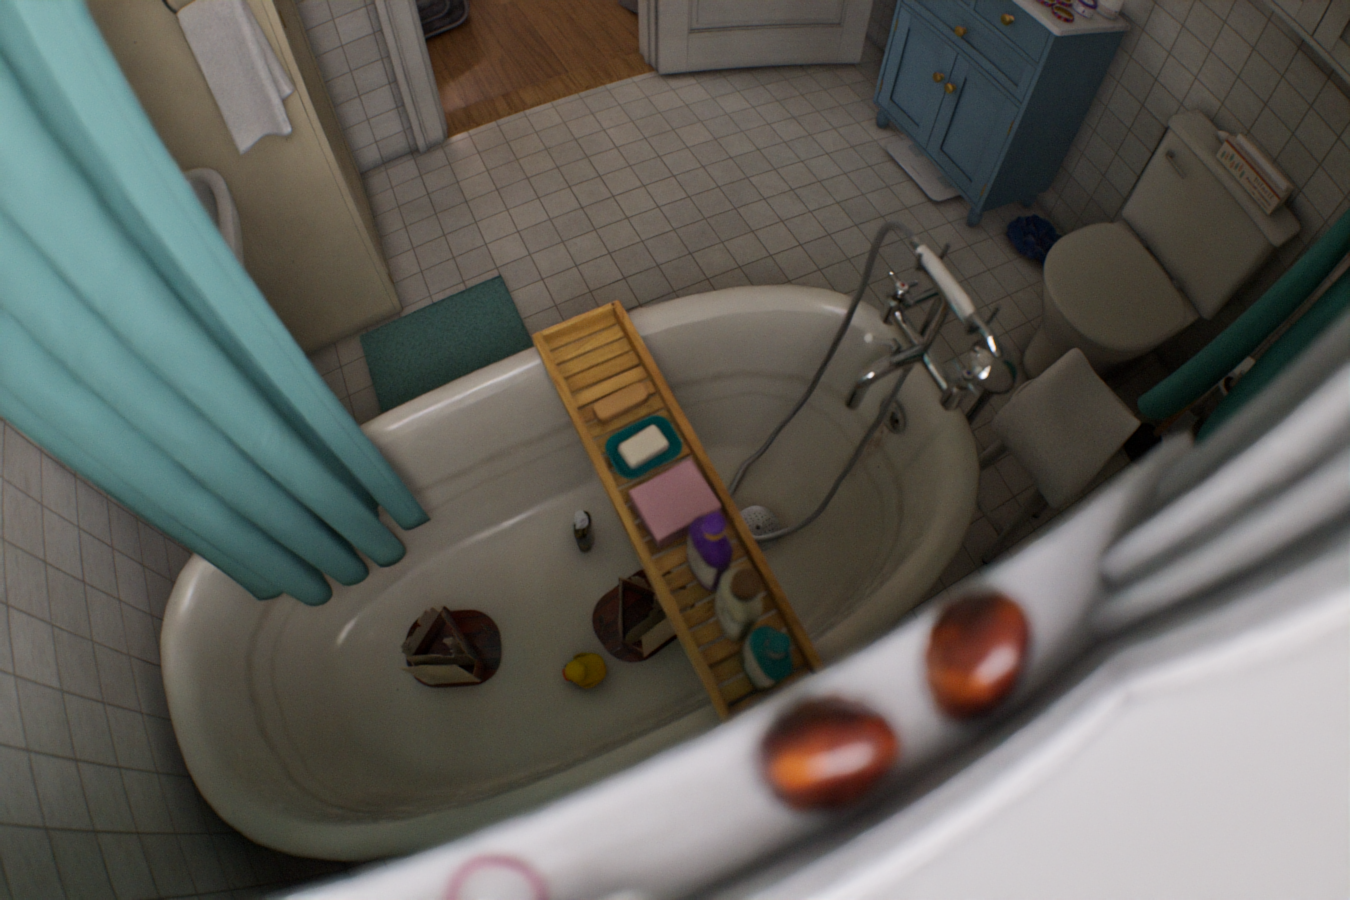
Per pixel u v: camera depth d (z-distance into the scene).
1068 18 1.433
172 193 0.576
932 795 0.258
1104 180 1.936
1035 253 2.116
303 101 1.331
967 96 1.906
